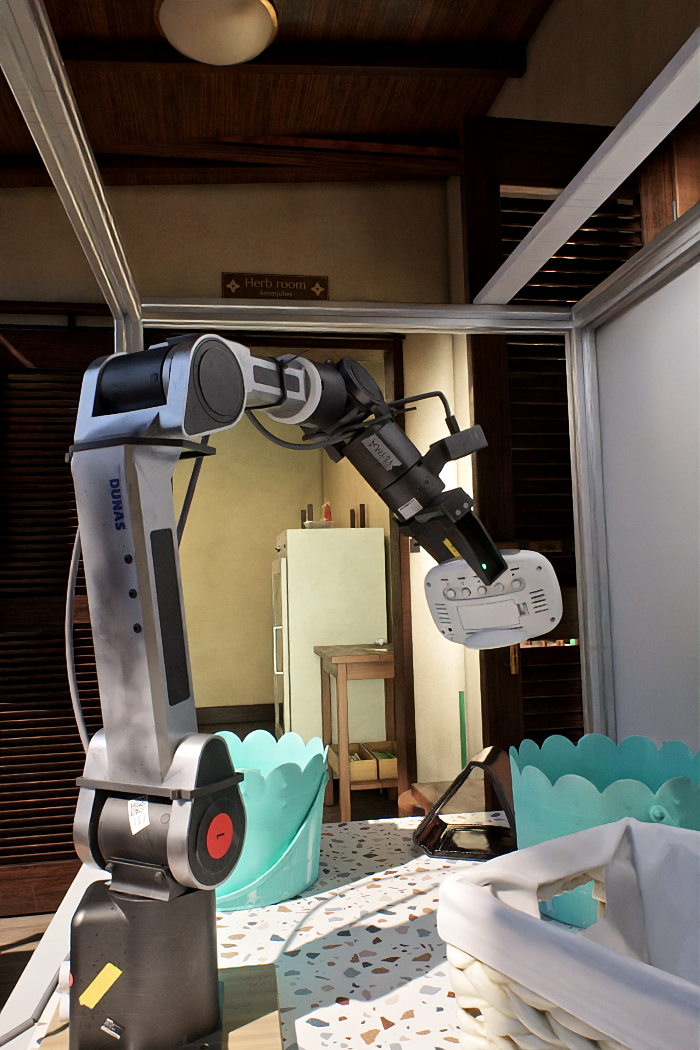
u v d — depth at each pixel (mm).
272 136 2820
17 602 2848
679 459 843
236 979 562
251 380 585
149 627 480
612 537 995
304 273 3184
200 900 491
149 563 480
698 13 1622
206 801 484
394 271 3252
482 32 2392
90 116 2594
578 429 1018
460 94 2697
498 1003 356
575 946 316
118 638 488
